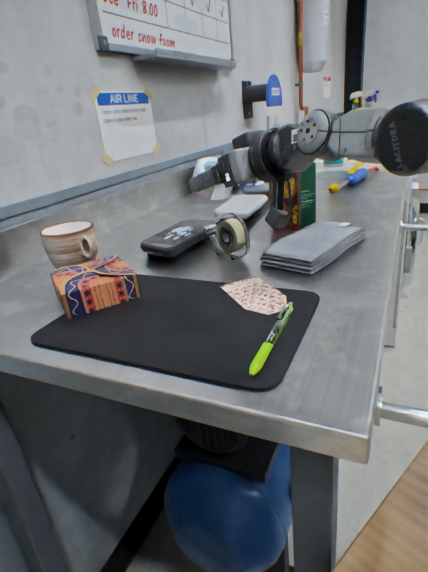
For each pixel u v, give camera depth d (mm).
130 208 961
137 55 943
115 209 912
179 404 365
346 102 3784
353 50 3594
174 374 389
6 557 737
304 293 521
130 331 467
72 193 797
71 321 503
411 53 3507
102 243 821
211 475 846
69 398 843
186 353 415
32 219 720
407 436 1421
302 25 2006
